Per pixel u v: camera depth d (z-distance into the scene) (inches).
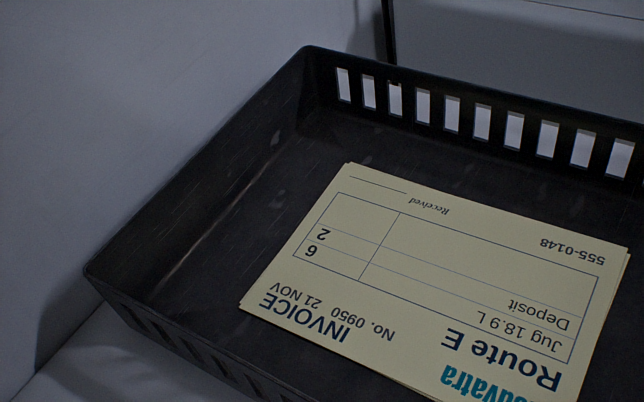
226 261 17.16
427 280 15.65
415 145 19.08
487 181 17.65
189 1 16.42
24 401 15.37
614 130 15.35
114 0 14.41
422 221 16.95
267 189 18.79
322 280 16.14
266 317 15.65
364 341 14.77
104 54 14.67
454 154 18.57
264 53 19.92
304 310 15.61
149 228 15.97
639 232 15.71
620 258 15.21
